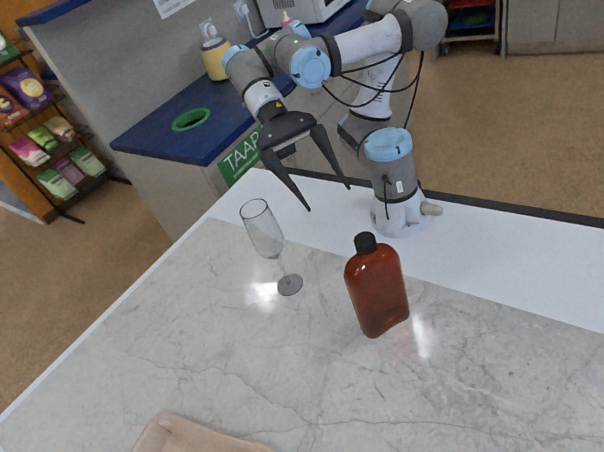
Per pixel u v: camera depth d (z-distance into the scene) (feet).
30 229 10.476
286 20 5.327
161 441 2.201
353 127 2.810
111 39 4.967
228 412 2.247
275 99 2.314
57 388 2.720
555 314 2.127
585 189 6.259
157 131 5.021
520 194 6.563
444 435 1.864
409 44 2.218
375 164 2.539
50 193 10.212
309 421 2.084
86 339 2.977
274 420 2.140
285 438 2.057
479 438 1.817
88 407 2.538
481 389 1.961
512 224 2.632
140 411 2.411
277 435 2.079
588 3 8.338
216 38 5.626
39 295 8.298
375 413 2.020
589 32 8.653
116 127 5.229
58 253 9.254
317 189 3.504
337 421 2.045
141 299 3.122
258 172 3.979
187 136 4.660
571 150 6.957
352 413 2.052
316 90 5.556
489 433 1.820
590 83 8.176
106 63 4.975
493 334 2.140
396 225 2.764
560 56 9.230
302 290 2.728
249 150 4.757
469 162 7.485
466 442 1.820
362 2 6.456
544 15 8.879
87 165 10.232
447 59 10.716
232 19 6.357
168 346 2.709
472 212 2.805
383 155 2.460
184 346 2.670
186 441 2.192
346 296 2.588
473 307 2.284
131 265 8.148
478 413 1.890
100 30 4.847
